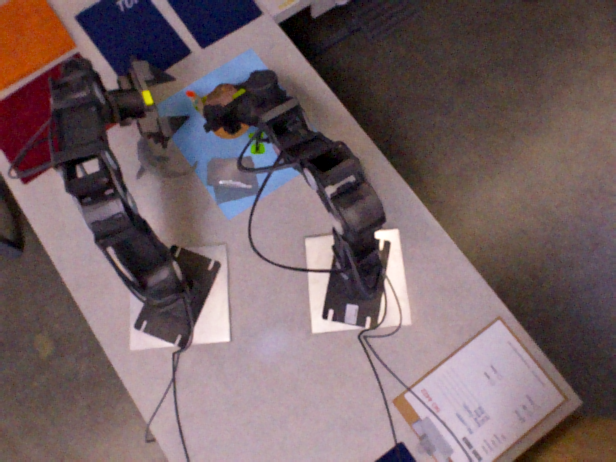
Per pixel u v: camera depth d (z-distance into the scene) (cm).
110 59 141.3
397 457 113.6
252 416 116.2
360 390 117.5
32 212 129.6
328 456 113.8
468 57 228.6
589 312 197.9
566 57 228.3
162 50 142.0
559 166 214.2
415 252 126.2
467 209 209.4
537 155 215.6
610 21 233.2
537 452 117.1
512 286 200.8
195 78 139.6
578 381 191.0
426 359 119.3
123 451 185.6
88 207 85.7
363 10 224.2
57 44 141.2
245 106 111.2
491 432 114.5
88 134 88.5
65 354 194.9
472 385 117.3
